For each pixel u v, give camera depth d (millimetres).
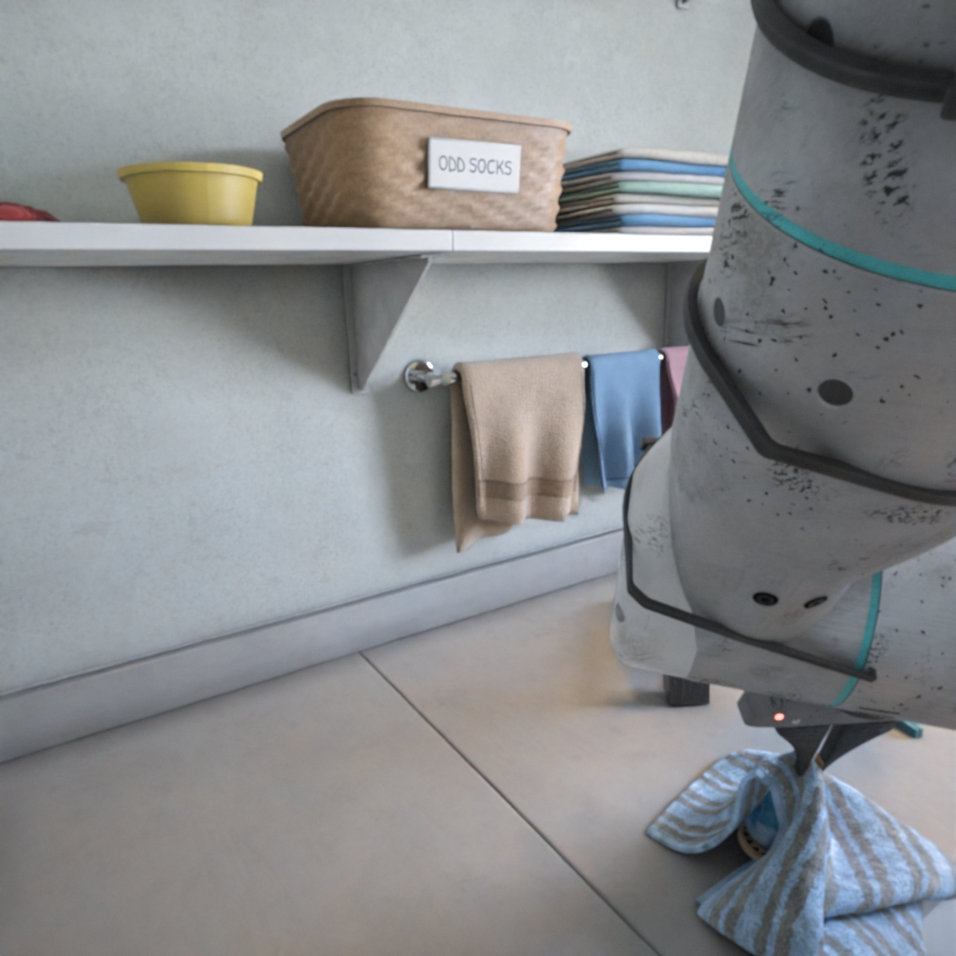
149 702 809
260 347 812
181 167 546
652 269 1115
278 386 832
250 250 556
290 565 886
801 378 174
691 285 216
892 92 121
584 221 849
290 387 840
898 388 161
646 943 516
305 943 521
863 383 164
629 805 650
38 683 754
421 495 969
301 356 840
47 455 718
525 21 909
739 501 217
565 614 1039
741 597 245
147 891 572
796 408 180
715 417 209
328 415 873
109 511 760
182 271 751
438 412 957
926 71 117
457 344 952
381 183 635
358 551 934
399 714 804
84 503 746
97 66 675
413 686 861
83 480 741
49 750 758
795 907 476
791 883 487
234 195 581
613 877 571
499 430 903
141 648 808
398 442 933
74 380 718
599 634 975
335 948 516
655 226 821
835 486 190
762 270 168
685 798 651
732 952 503
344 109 611
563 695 831
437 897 558
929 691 263
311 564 901
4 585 721
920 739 729
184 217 566
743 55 1128
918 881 530
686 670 293
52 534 735
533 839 614
